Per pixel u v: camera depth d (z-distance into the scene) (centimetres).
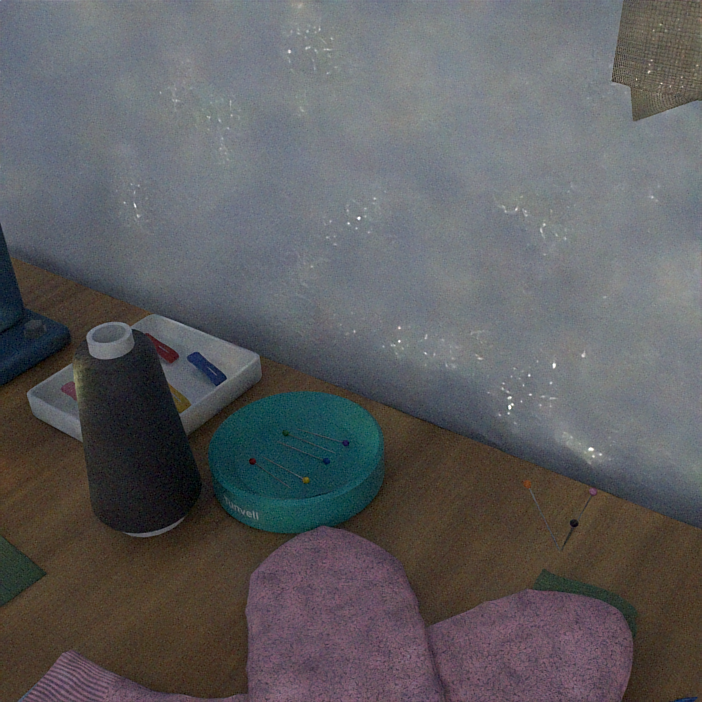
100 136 62.7
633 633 38.0
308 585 41.6
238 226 58.5
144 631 40.9
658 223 40.8
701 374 43.2
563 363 48.0
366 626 38.8
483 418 53.6
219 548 45.0
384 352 56.0
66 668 38.3
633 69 24.2
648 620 39.9
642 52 23.7
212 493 48.4
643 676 37.5
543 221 44.4
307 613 40.2
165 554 44.8
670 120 38.1
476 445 50.6
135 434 42.0
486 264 47.9
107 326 42.0
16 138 69.2
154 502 43.9
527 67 40.9
